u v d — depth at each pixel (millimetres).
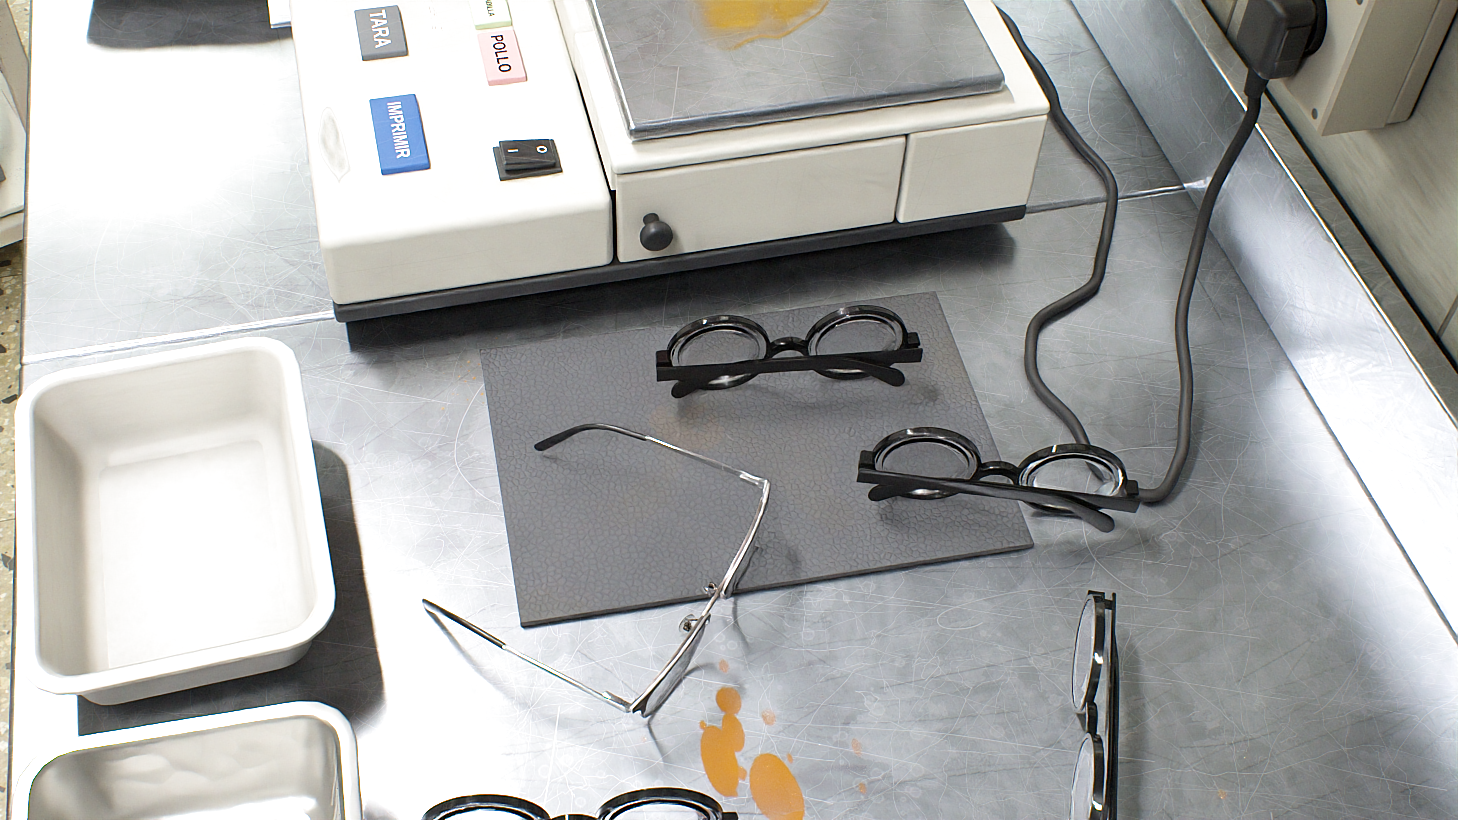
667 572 828
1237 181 961
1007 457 888
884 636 814
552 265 920
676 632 811
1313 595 838
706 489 862
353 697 782
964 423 896
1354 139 882
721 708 784
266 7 1110
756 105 886
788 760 769
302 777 743
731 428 888
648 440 839
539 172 903
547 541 838
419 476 866
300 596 809
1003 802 759
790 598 826
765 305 952
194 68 1068
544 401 896
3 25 1860
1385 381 848
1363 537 862
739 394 904
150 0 1110
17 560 765
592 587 821
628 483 863
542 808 706
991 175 950
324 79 950
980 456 836
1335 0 787
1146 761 775
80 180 998
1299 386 927
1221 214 986
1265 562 850
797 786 760
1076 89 1085
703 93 891
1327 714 794
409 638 803
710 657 803
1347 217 885
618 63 904
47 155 1011
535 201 892
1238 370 933
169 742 712
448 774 759
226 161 1013
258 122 1037
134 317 929
